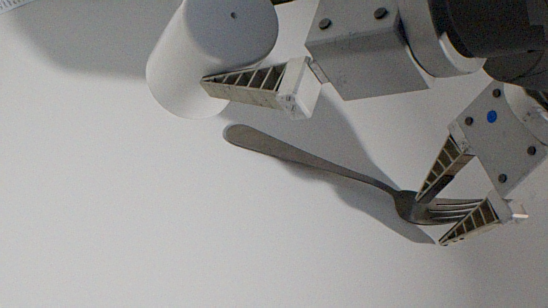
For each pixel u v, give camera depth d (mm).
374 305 878
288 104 587
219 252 904
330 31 570
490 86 828
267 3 636
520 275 888
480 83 977
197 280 892
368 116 963
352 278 890
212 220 918
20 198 932
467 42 545
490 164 829
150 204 926
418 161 940
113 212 924
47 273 899
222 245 907
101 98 979
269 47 631
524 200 837
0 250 910
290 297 883
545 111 784
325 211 919
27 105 977
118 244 909
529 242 901
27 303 887
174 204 926
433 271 891
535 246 900
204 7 625
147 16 1021
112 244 910
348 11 570
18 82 989
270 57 996
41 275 898
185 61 639
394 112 965
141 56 999
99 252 906
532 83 735
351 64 576
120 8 1026
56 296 889
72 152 953
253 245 906
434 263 894
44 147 956
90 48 1005
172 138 957
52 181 939
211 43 622
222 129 960
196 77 644
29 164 948
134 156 949
